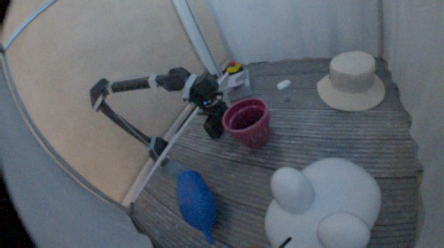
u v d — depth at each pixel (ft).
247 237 1.027
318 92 2.078
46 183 0.317
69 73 1.491
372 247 0.627
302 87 2.305
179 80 1.606
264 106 1.677
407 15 1.047
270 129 1.896
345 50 2.505
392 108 1.470
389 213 0.763
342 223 0.426
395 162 1.046
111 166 2.169
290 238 0.878
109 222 0.769
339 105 1.743
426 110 0.876
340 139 1.477
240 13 2.778
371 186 0.623
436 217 0.393
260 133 1.548
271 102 2.268
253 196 1.321
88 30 1.732
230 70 3.168
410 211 0.666
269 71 2.956
